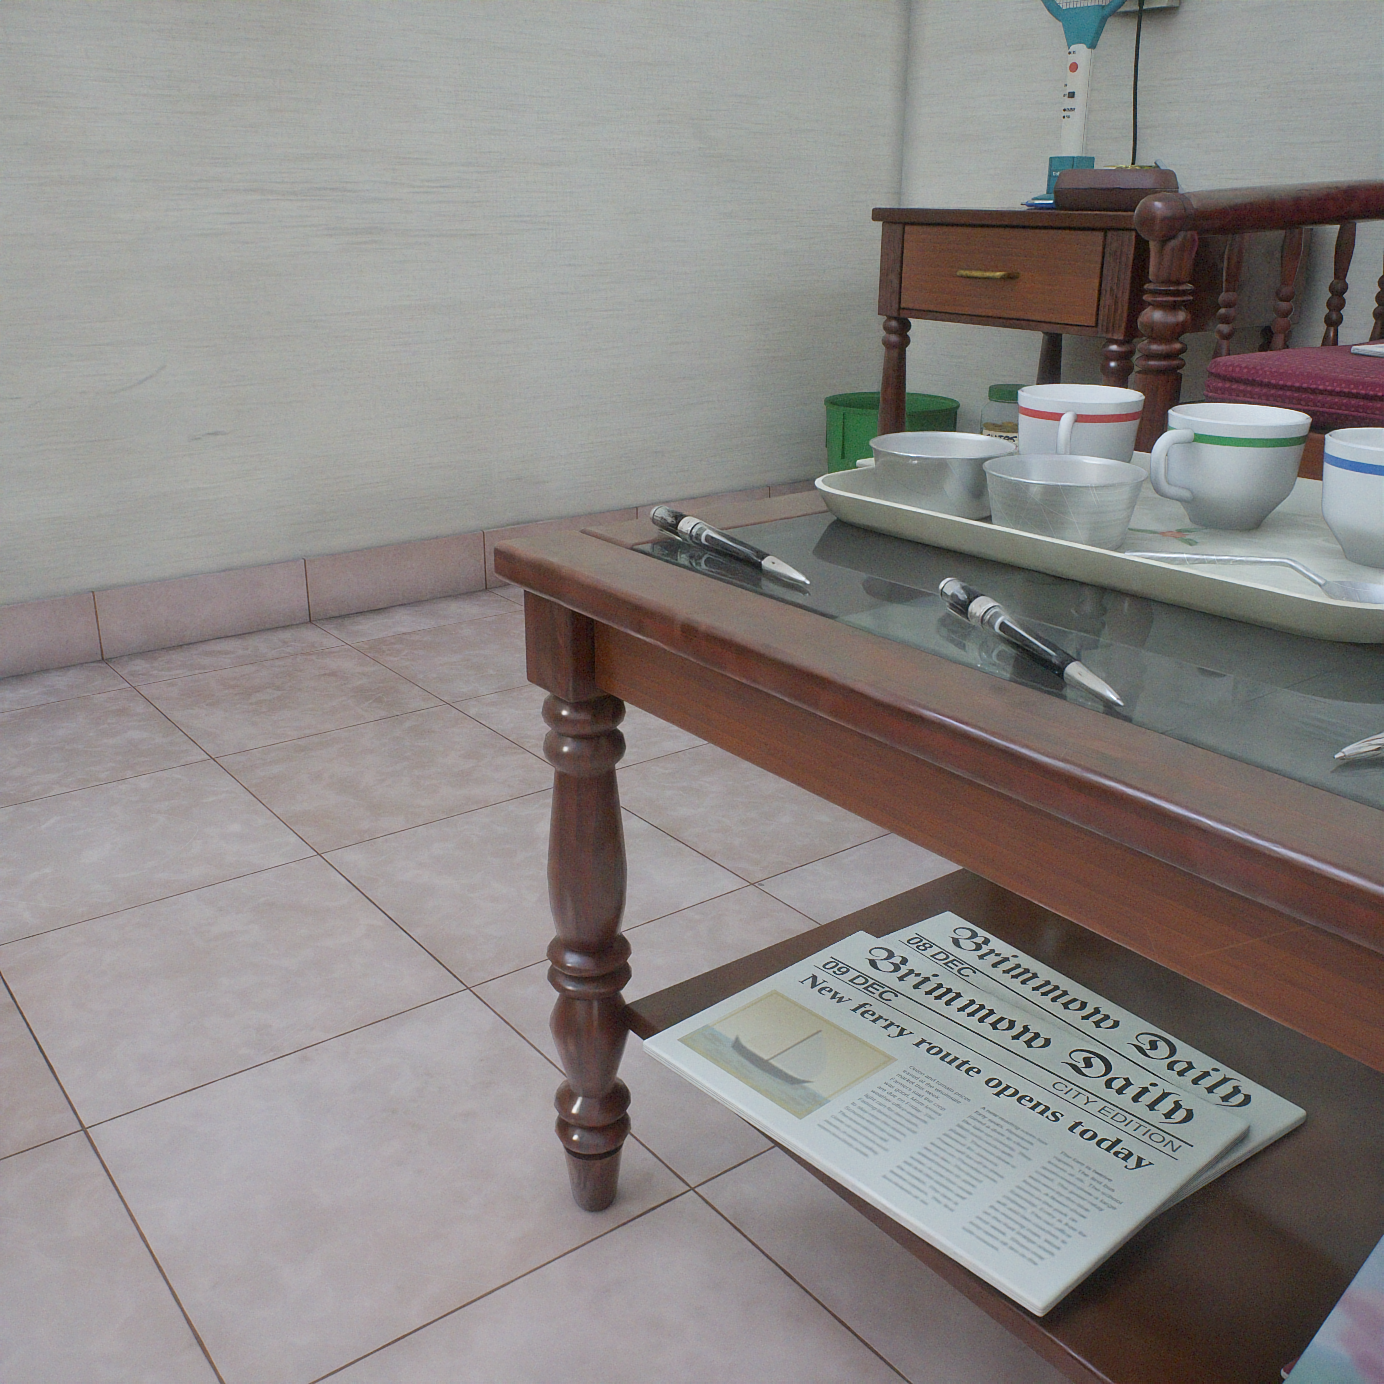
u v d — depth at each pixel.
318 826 1.431
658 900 1.286
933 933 0.919
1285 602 0.596
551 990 1.141
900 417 2.124
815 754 0.617
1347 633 0.587
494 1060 1.048
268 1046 1.064
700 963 1.182
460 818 1.451
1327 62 1.933
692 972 1.168
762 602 0.651
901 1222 0.657
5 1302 0.817
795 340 2.546
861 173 2.533
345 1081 1.023
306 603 2.092
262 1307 0.815
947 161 2.502
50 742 1.642
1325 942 0.434
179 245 1.850
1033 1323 0.614
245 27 1.825
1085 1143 0.704
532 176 2.136
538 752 1.622
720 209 2.366
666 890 1.304
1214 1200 0.688
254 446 1.987
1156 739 0.491
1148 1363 0.592
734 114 2.330
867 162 2.534
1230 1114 0.727
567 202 2.185
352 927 1.236
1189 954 0.477
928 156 2.535
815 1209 0.897
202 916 1.253
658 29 2.198
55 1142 0.955
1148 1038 0.806
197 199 1.848
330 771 1.566
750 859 1.366
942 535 0.738
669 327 2.368
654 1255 0.857
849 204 2.536
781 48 2.351
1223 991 0.469
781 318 2.512
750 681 0.600
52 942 1.208
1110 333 1.774
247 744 1.640
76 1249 0.859
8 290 1.741
